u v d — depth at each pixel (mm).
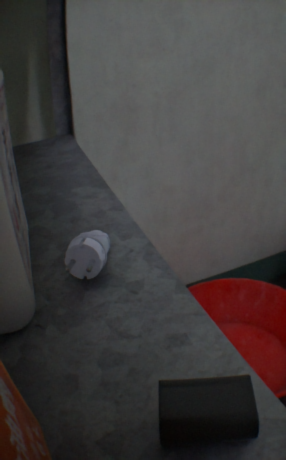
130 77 852
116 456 194
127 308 321
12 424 129
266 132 1098
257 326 1189
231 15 886
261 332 1170
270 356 1079
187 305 324
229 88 980
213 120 1002
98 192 518
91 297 332
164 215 1063
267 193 1203
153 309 320
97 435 208
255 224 1238
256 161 1127
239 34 921
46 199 503
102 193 515
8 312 271
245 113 1037
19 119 776
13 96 746
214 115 997
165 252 1121
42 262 378
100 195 510
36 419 196
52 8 627
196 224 1127
